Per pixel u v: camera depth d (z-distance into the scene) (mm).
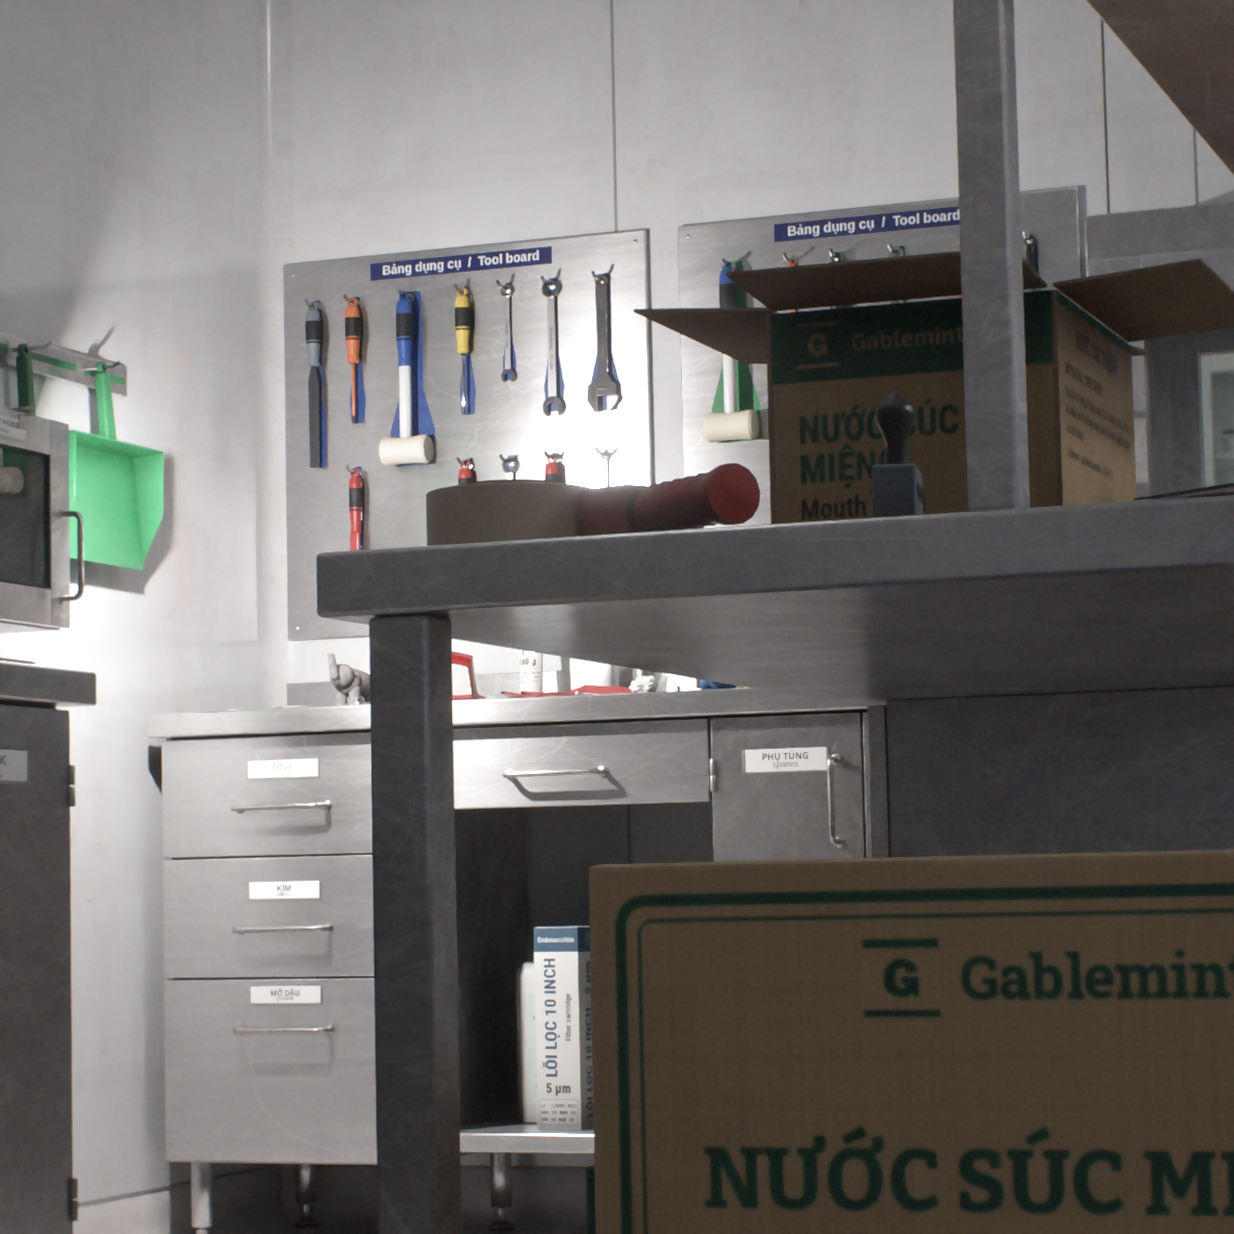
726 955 906
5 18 5061
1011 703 2876
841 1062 892
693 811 5536
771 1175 896
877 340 2372
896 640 2197
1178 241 5101
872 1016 889
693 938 910
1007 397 1785
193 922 5292
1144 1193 859
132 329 5401
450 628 1935
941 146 5462
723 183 5599
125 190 5401
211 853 5289
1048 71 5404
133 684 5344
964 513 1780
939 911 885
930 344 2357
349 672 5472
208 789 5299
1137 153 5339
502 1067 5476
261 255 5869
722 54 5617
